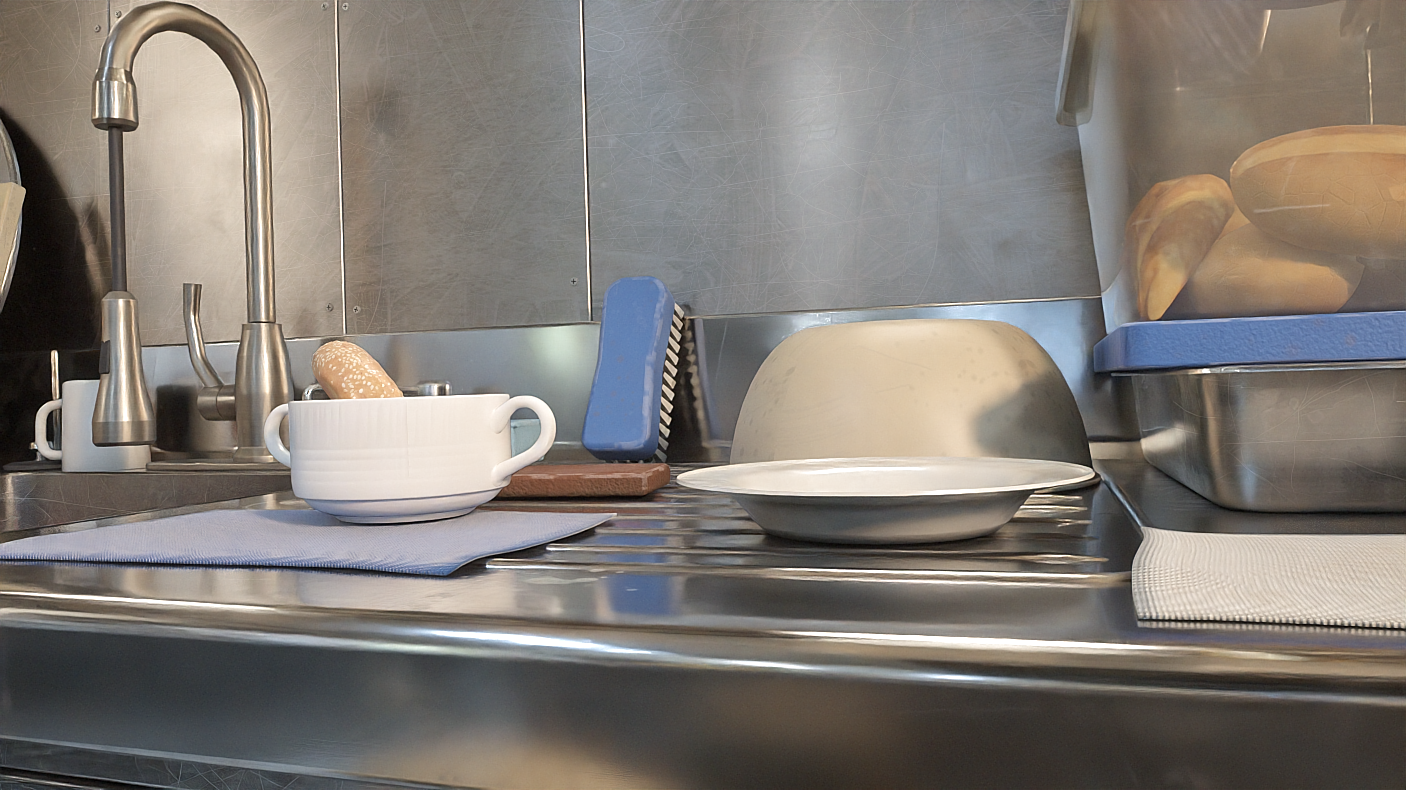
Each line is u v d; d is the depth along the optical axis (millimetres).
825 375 574
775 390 598
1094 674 234
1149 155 795
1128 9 629
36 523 990
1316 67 758
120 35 834
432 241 991
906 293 854
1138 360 445
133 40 840
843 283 870
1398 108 742
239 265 1061
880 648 252
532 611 294
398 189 1002
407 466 455
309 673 299
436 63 987
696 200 908
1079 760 234
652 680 266
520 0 958
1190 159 786
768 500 388
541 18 951
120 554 411
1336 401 430
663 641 268
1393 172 440
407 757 289
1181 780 228
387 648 291
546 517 489
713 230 904
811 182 876
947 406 546
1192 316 609
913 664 247
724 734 260
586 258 942
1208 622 255
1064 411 578
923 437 542
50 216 1141
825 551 379
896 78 853
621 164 929
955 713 243
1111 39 762
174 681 315
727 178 899
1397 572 304
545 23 950
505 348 948
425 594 324
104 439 818
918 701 245
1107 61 794
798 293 882
